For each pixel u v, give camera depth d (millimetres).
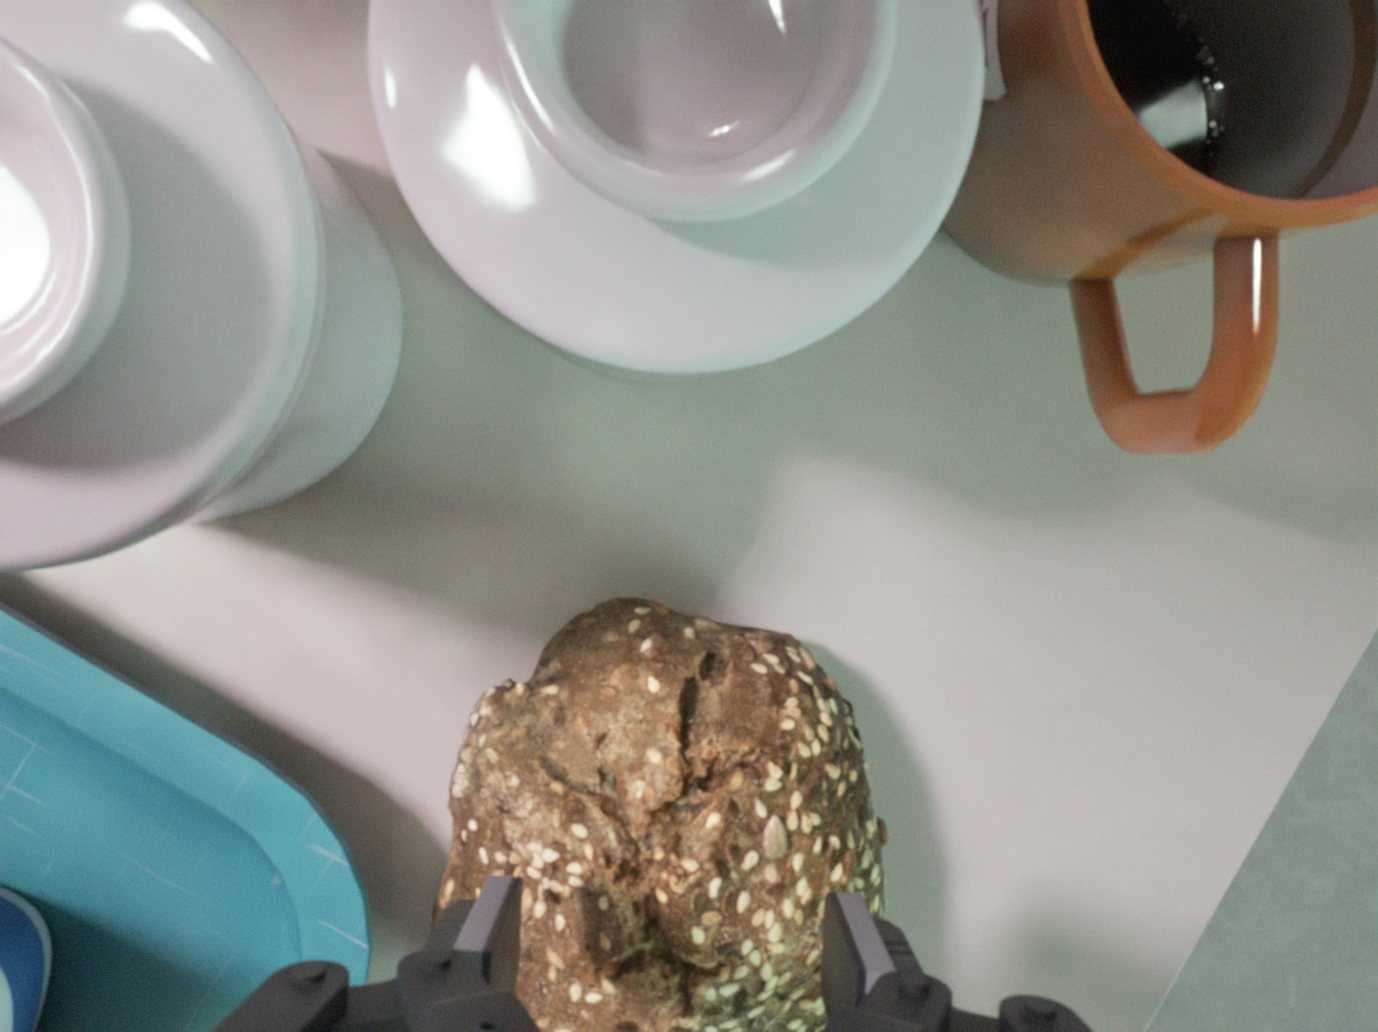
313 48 247
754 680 240
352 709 259
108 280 146
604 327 166
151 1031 258
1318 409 269
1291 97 224
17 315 157
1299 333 267
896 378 262
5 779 251
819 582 264
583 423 258
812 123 149
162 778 236
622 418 258
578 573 260
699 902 223
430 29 160
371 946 245
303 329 166
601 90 160
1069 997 277
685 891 221
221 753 236
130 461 162
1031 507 266
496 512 258
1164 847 276
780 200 152
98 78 156
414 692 260
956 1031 164
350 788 261
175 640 255
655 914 228
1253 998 1082
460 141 161
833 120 149
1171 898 277
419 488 256
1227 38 238
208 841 253
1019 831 273
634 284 164
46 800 252
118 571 253
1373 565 274
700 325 167
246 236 161
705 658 245
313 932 241
